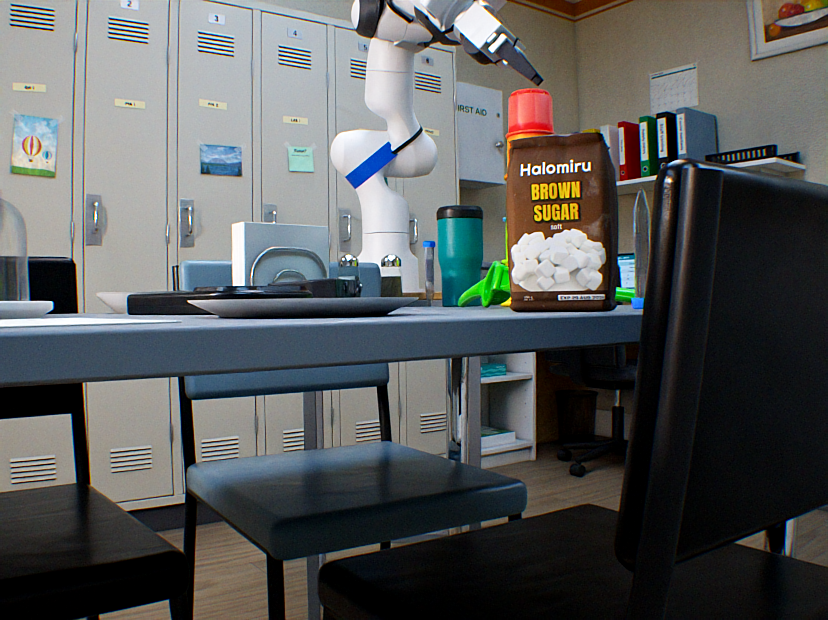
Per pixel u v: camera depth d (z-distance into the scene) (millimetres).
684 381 383
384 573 729
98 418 2243
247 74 2518
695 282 376
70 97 2190
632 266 3378
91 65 2223
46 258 1115
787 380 458
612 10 3795
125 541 830
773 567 688
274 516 941
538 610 626
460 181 3361
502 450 3255
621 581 683
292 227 1094
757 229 416
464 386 1320
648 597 400
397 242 1691
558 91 3933
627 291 830
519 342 480
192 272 1286
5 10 2075
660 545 395
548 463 3296
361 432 2775
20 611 687
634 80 3702
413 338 433
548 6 3902
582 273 583
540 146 602
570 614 614
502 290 885
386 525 982
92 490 1065
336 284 891
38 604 698
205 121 2435
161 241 2355
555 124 3916
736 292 413
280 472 1185
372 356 417
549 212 592
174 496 2374
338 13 3164
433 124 2966
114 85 2265
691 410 385
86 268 2224
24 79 2113
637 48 3675
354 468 1209
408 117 1673
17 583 695
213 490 1123
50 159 2158
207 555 2136
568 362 3062
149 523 2347
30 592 696
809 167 2944
